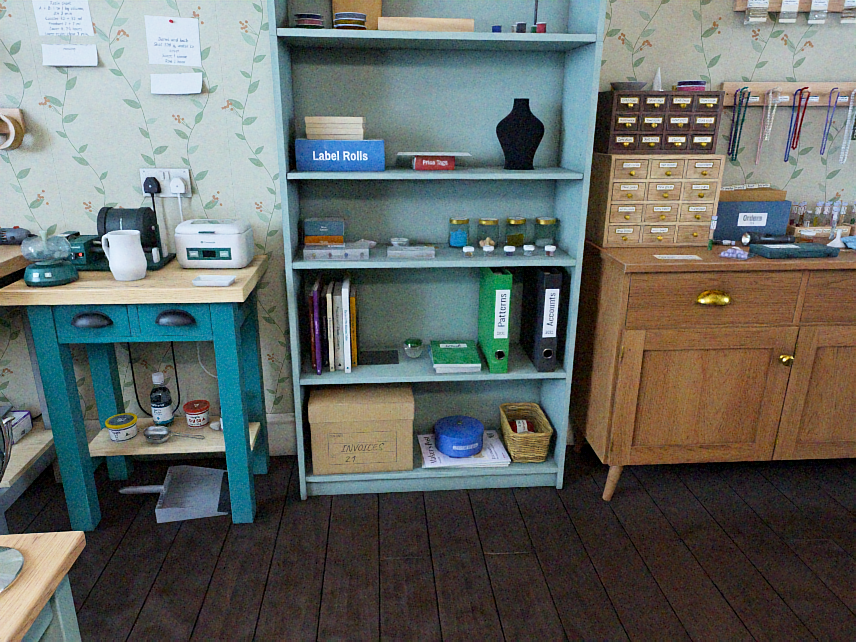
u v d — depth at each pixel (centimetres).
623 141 183.5
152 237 181.5
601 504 198.5
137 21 178.9
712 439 190.1
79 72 181.9
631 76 194.9
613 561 173.3
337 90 186.7
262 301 208.1
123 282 164.3
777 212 197.6
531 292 198.8
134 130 188.0
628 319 176.4
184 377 214.4
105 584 163.8
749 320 179.6
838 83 199.4
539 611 155.7
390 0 180.2
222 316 166.6
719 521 191.0
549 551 177.0
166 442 193.9
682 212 187.0
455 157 195.8
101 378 197.5
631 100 180.0
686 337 177.6
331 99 187.4
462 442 204.4
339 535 182.8
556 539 182.0
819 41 196.4
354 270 204.7
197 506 195.2
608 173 182.7
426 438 218.5
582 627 151.1
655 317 176.9
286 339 213.1
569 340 189.4
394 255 183.2
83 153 188.9
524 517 191.7
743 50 195.3
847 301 180.3
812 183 211.0
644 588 163.6
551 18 185.3
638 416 185.4
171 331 167.2
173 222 197.5
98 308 163.6
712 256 177.5
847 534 186.2
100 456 195.2
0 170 188.6
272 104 188.8
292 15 179.4
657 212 186.3
